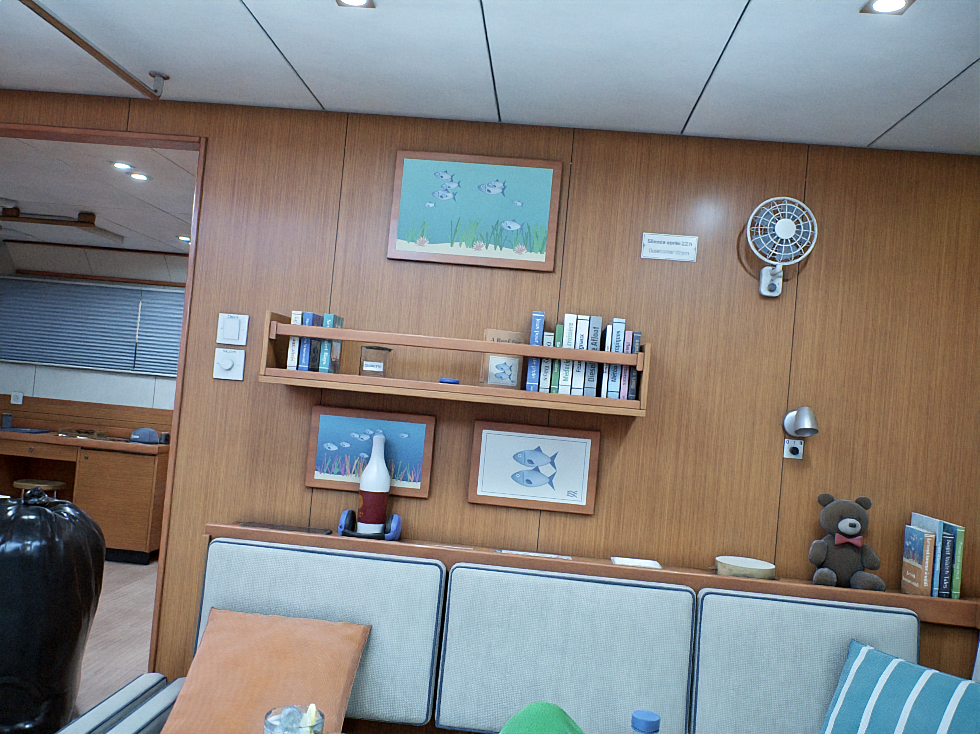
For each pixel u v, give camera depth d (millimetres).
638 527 2307
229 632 1975
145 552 5433
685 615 2026
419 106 2290
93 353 5922
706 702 1996
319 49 1955
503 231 2339
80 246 5767
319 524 2365
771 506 2286
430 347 2162
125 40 2007
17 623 2688
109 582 4922
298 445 2375
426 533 2344
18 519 2757
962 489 2255
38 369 5963
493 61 1933
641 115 2203
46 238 5249
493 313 2351
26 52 2147
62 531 2803
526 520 2328
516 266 2335
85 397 5934
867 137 2216
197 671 1897
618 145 2343
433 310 2362
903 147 2269
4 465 5681
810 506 2280
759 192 2314
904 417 2271
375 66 2029
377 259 2377
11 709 2665
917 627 2000
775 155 2314
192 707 1828
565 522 2321
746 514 2290
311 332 2182
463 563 2091
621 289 2330
